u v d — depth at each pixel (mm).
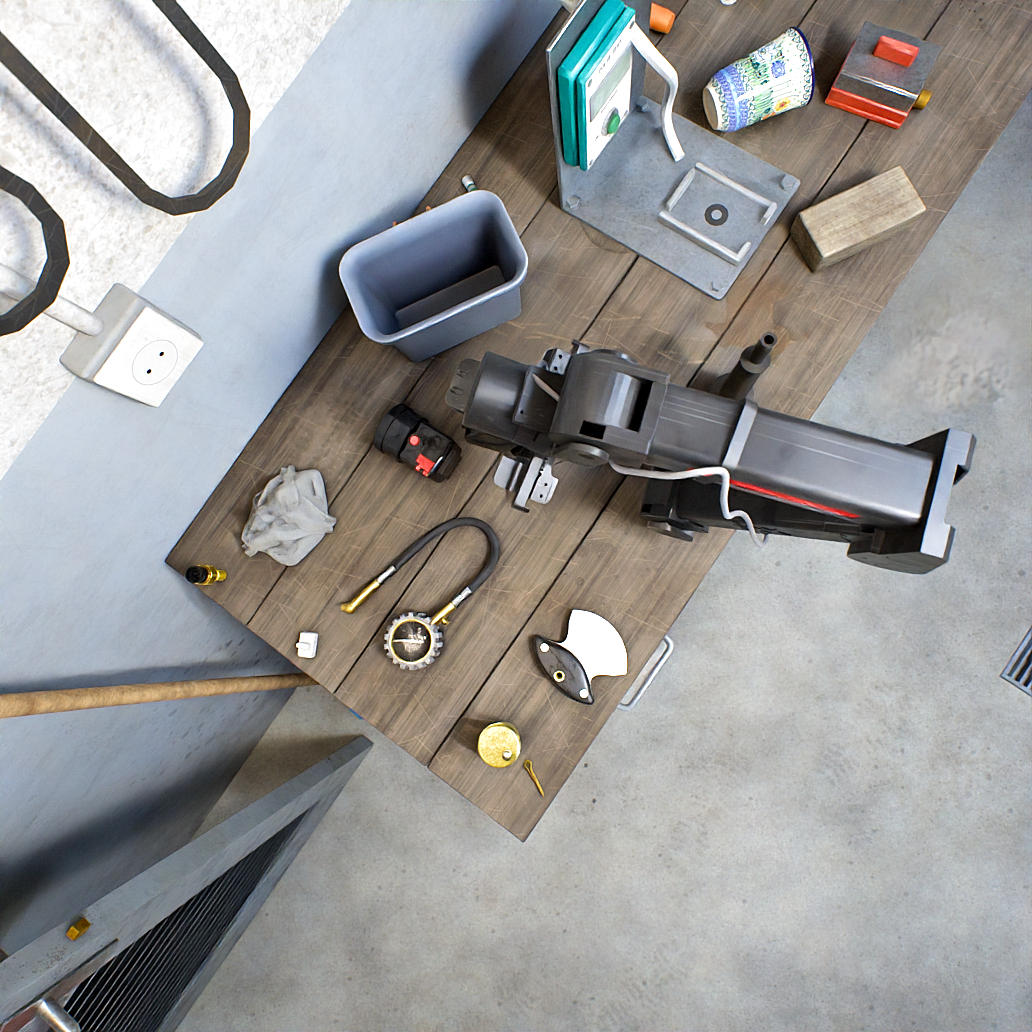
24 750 892
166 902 926
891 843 1569
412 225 777
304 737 1761
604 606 832
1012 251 1709
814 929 1565
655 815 1637
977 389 1676
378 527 878
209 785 1632
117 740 1097
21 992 668
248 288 744
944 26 875
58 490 680
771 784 1615
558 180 838
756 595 1675
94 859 1300
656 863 1623
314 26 617
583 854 1645
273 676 1192
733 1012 1562
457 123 901
